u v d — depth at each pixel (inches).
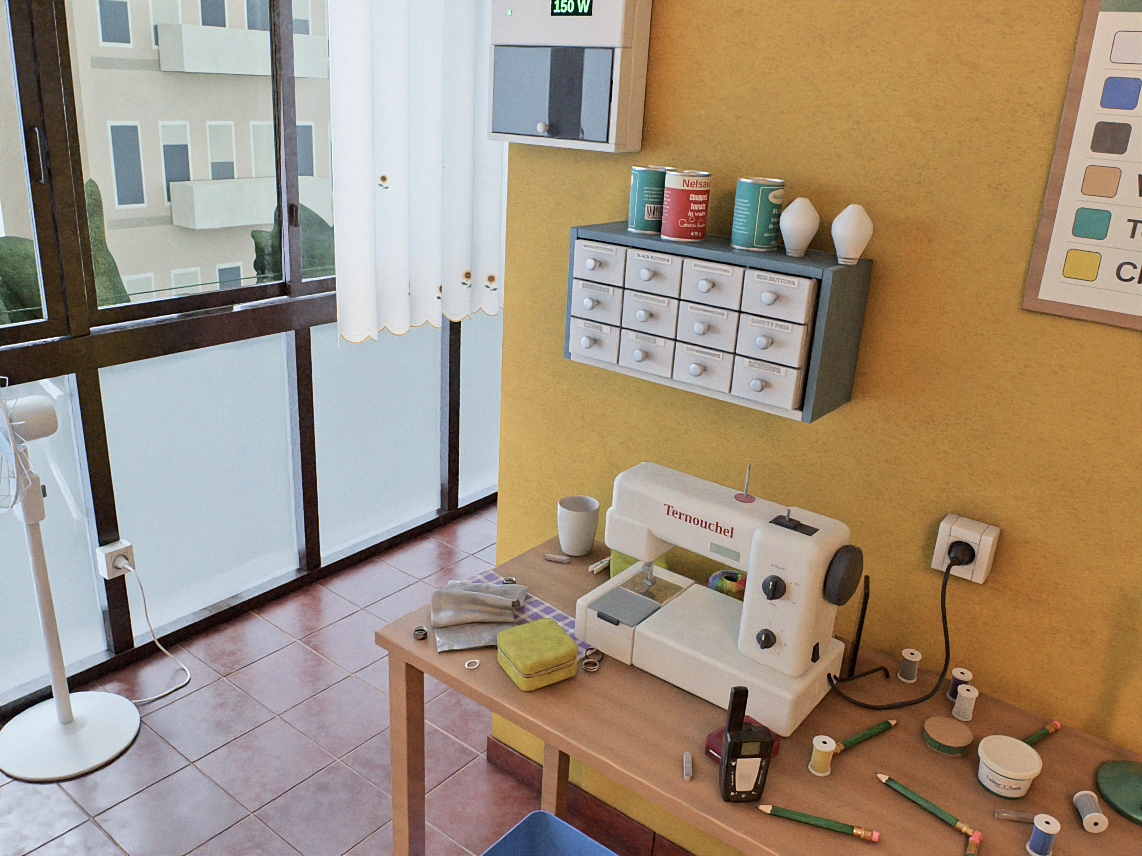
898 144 53.72
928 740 51.57
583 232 61.53
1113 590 52.25
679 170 59.47
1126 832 45.66
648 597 59.54
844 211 52.78
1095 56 46.08
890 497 59.38
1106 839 45.16
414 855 65.73
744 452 65.34
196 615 110.10
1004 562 55.80
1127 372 49.17
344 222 107.58
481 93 119.85
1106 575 52.30
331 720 96.19
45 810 81.61
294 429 115.31
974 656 58.40
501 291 133.70
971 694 53.37
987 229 51.85
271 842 80.08
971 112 50.85
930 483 57.51
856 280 54.79
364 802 85.39
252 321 104.98
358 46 101.00
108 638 101.71
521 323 75.40
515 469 79.92
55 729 89.46
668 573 62.79
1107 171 47.02
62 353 88.62
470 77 114.76
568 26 61.77
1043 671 55.87
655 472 57.54
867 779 48.67
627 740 50.72
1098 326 49.52
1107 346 49.48
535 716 52.25
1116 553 51.69
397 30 104.61
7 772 85.21
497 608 61.09
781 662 51.97
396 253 113.49
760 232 55.88
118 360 93.37
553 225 70.93
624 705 53.65
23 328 85.90
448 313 125.47
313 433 116.60
